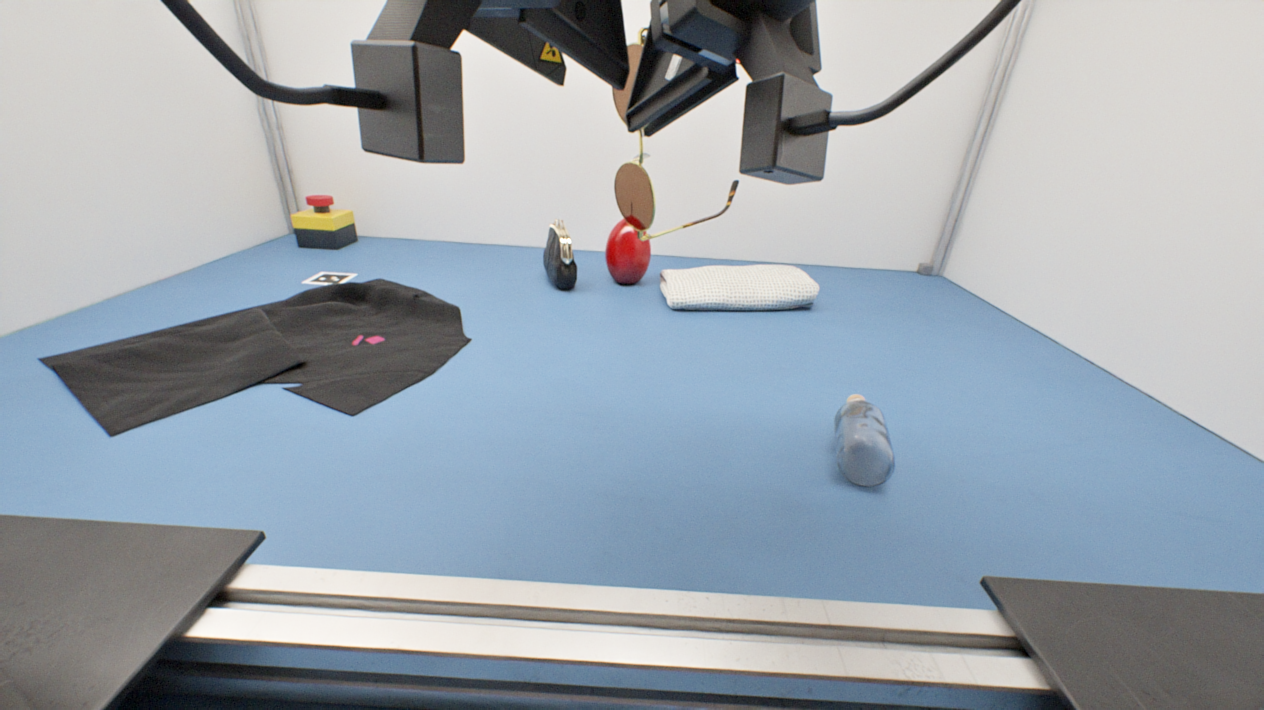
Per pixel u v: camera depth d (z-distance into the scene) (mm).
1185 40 539
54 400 426
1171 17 555
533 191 911
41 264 551
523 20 222
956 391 536
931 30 790
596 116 855
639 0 782
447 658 212
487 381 497
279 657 214
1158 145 560
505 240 952
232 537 251
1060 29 705
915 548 334
